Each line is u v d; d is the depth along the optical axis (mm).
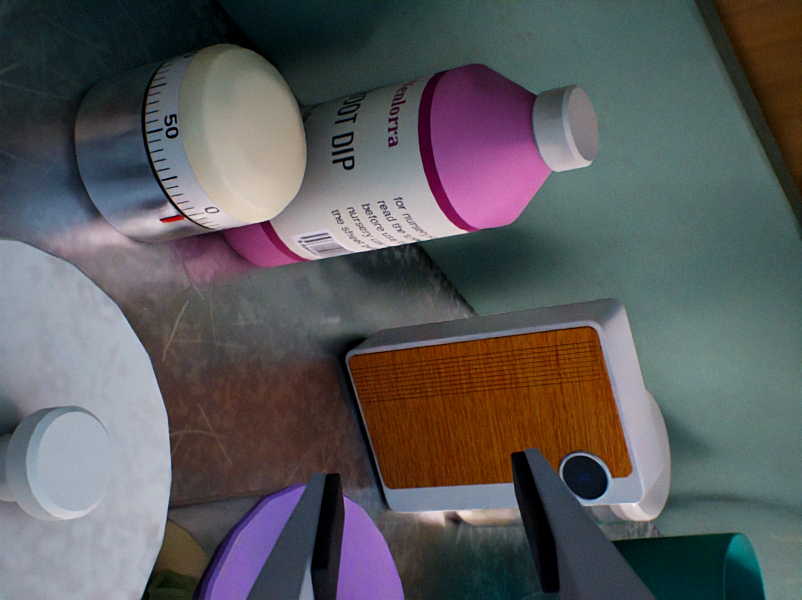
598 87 500
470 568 624
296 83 536
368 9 490
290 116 433
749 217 549
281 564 136
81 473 264
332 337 546
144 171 412
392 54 508
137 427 309
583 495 510
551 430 508
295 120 436
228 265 491
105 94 425
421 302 616
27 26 419
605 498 509
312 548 142
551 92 429
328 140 454
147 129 408
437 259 626
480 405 521
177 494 451
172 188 411
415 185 436
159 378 450
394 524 570
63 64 430
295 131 435
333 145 451
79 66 436
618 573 122
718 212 550
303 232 469
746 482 758
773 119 583
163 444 316
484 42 492
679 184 540
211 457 468
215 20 504
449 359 521
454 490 544
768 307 602
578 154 425
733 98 491
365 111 450
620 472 500
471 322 534
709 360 653
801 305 596
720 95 491
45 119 420
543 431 510
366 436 559
